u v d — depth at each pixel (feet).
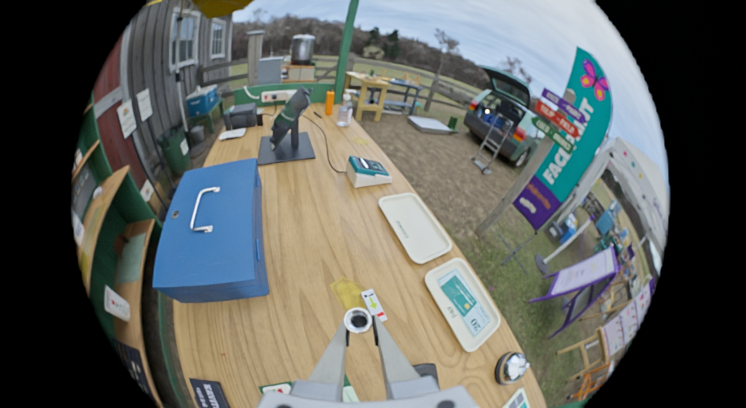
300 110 1.365
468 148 11.552
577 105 2.271
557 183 3.546
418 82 12.355
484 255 5.011
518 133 9.217
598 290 1.648
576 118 1.995
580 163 2.690
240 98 2.478
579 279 2.457
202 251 0.639
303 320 0.796
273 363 0.572
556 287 3.202
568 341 2.294
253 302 0.782
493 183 8.679
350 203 1.490
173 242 0.590
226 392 0.321
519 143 9.395
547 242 6.099
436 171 8.031
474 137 14.272
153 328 1.160
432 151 9.540
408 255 1.237
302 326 0.770
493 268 4.680
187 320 0.519
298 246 1.119
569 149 2.404
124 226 1.511
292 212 1.303
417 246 1.295
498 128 12.025
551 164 3.636
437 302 0.962
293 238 1.152
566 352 1.936
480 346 0.776
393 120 11.977
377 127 10.386
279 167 1.643
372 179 1.638
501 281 4.350
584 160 2.541
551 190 3.775
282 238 1.130
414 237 1.351
